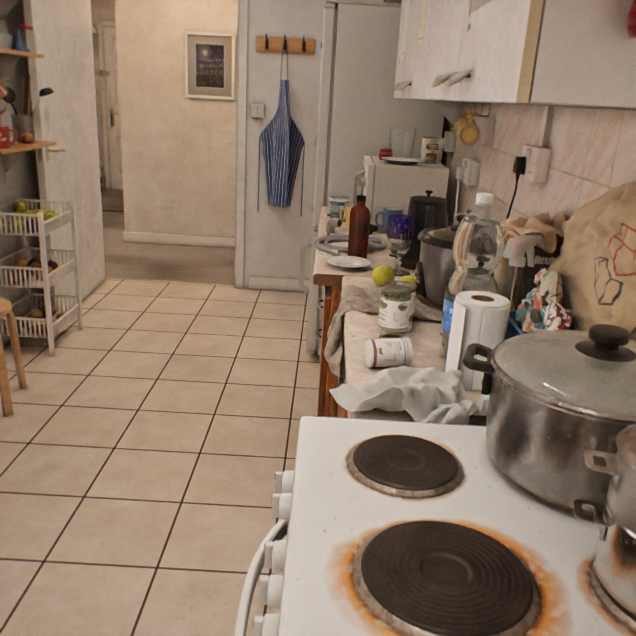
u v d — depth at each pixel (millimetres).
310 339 3559
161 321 4100
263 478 2499
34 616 1796
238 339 3877
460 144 2920
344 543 752
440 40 1634
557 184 1656
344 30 3050
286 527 1055
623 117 1303
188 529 2186
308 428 1006
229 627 1797
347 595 674
